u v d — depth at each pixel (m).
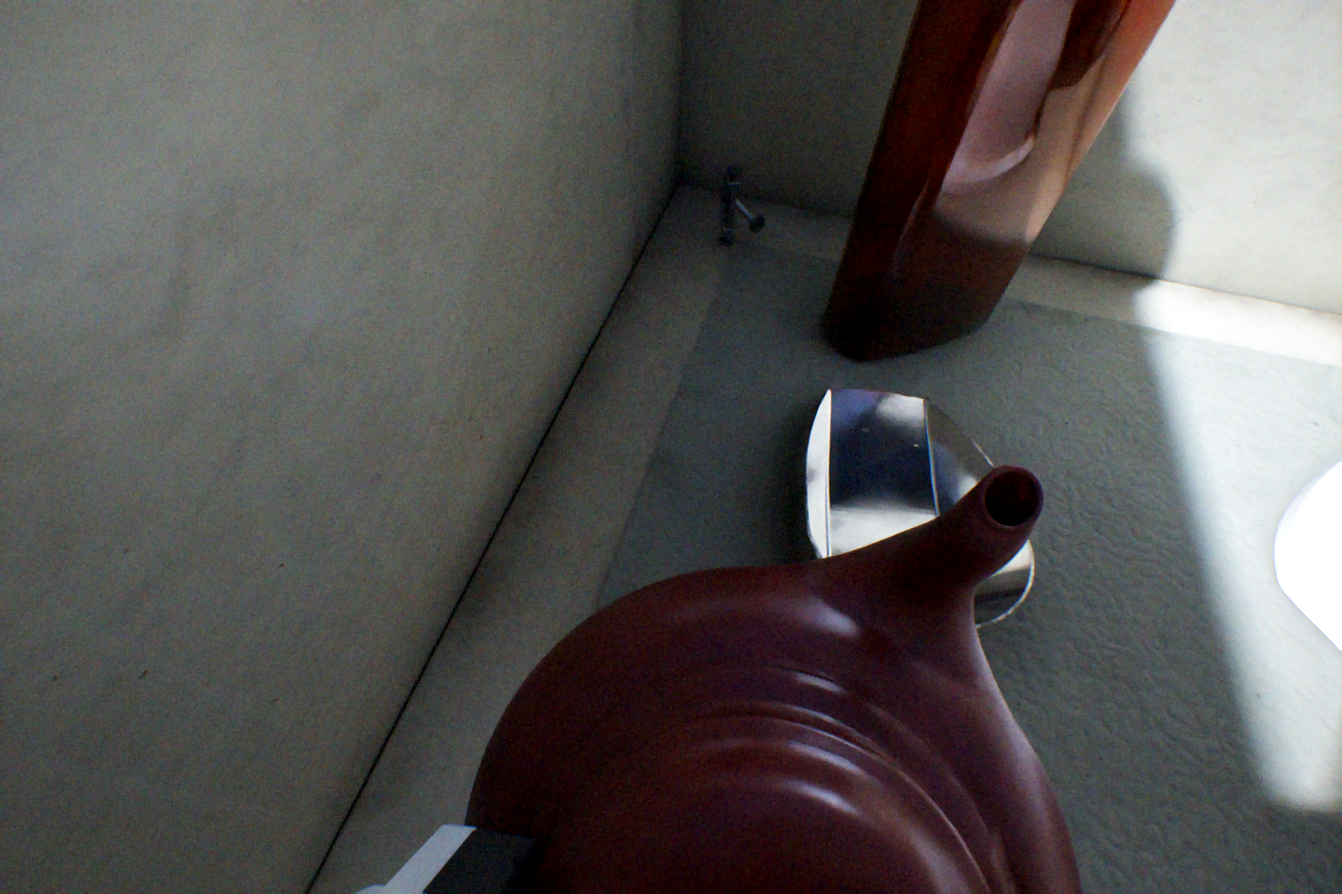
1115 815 0.186
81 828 0.100
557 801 0.092
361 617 0.165
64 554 0.087
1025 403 0.287
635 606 0.104
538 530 0.241
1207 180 0.305
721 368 0.294
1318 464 0.270
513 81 0.172
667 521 0.244
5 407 0.076
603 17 0.219
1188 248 0.332
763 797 0.072
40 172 0.073
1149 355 0.309
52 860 0.096
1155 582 0.233
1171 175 0.308
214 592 0.114
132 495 0.094
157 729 0.110
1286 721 0.204
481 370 0.197
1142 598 0.229
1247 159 0.294
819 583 0.100
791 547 0.238
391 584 0.176
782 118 0.343
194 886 0.128
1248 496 0.259
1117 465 0.266
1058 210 0.337
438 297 0.163
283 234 0.110
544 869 0.080
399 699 0.197
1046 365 0.302
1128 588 0.232
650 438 0.269
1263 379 0.301
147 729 0.107
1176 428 0.280
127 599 0.098
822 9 0.298
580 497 0.250
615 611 0.105
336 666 0.159
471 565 0.227
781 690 0.091
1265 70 0.267
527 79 0.179
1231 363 0.307
